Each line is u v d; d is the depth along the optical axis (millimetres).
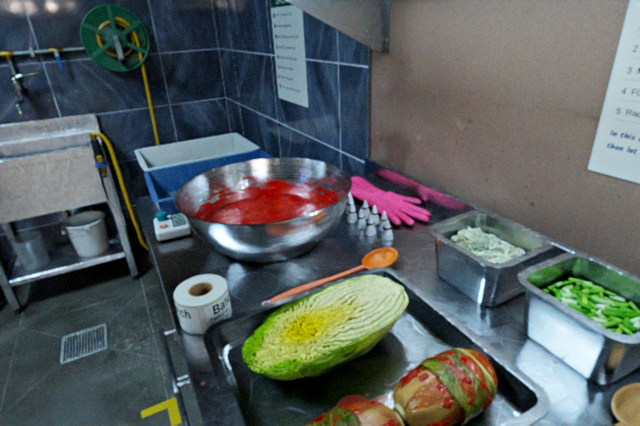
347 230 988
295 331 593
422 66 1020
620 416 491
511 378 530
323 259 874
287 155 1965
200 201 995
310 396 556
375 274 754
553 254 778
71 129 2337
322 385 572
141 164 1886
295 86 1687
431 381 495
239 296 771
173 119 2602
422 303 674
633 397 518
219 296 674
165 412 1559
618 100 647
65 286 2371
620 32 624
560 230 794
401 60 1085
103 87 2358
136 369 1764
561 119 739
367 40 1096
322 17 1015
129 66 2324
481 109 891
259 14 1849
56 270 2166
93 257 2262
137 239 2775
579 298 612
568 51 699
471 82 898
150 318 2070
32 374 1769
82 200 2099
